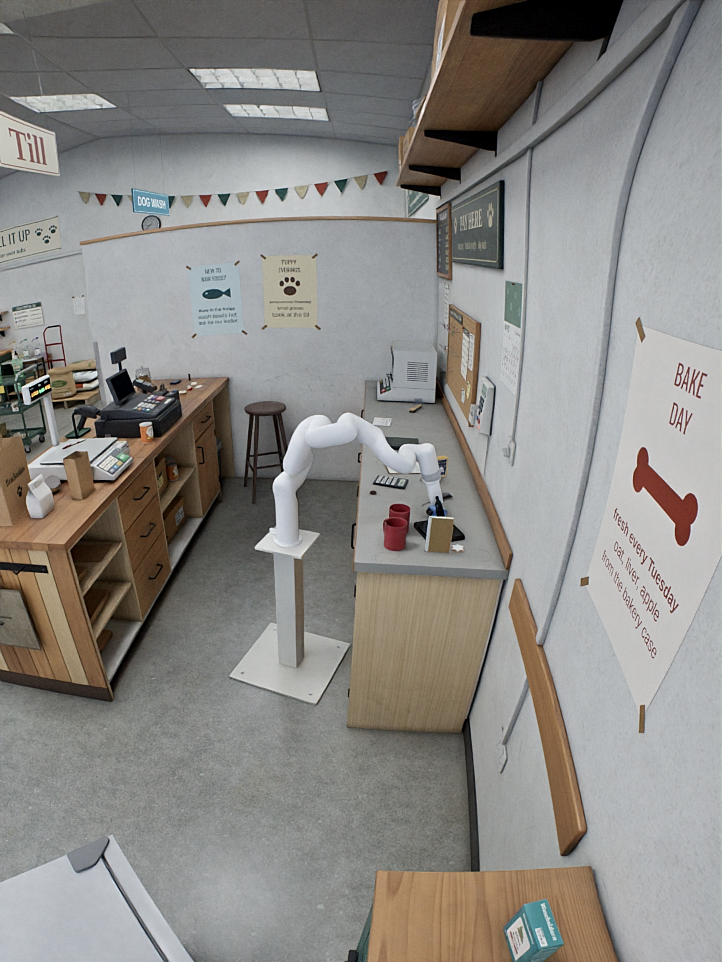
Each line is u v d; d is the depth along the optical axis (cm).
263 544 236.6
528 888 78.4
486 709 193.5
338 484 459.5
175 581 345.7
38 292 771.3
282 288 386.9
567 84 100.3
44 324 801.2
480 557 186.6
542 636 134.3
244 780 215.2
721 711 53.7
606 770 84.8
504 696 170.3
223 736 236.6
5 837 186.6
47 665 252.3
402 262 358.6
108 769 220.9
